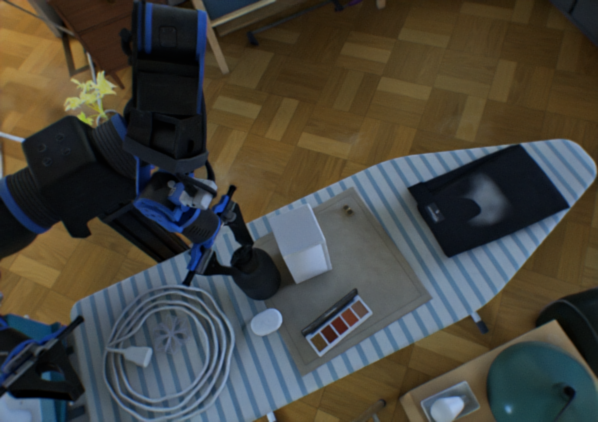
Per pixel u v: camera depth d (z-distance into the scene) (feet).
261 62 7.670
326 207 3.052
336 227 2.980
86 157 2.105
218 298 2.884
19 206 2.158
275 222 2.475
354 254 2.883
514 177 2.875
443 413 3.703
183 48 1.734
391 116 6.839
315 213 3.044
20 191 2.159
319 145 6.790
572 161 2.960
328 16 7.923
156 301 2.933
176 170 1.867
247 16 8.115
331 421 5.158
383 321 2.679
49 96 8.008
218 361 2.714
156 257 3.194
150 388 2.700
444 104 6.803
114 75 7.511
